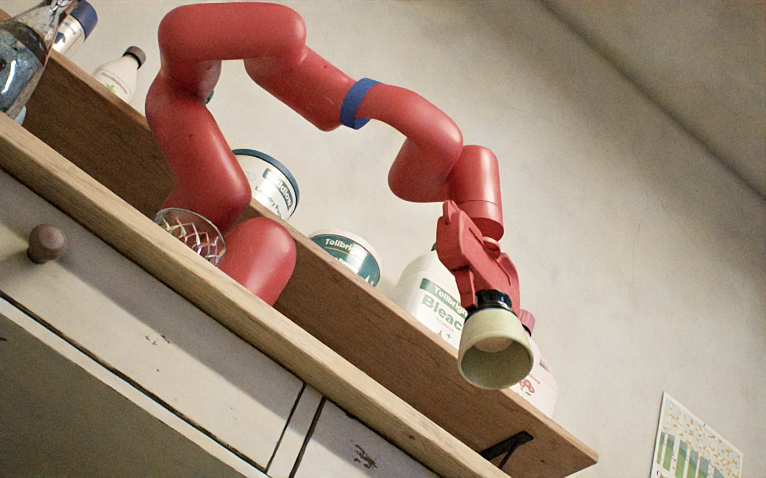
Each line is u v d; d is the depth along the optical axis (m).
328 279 1.679
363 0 2.364
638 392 2.305
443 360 1.733
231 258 1.370
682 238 2.680
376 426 1.084
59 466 1.075
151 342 0.982
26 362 0.953
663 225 2.656
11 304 0.925
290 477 1.008
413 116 1.439
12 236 0.947
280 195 1.729
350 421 1.073
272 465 1.000
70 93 1.562
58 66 1.531
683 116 2.910
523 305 2.215
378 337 1.741
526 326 1.989
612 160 2.653
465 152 1.509
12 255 0.939
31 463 1.089
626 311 2.409
